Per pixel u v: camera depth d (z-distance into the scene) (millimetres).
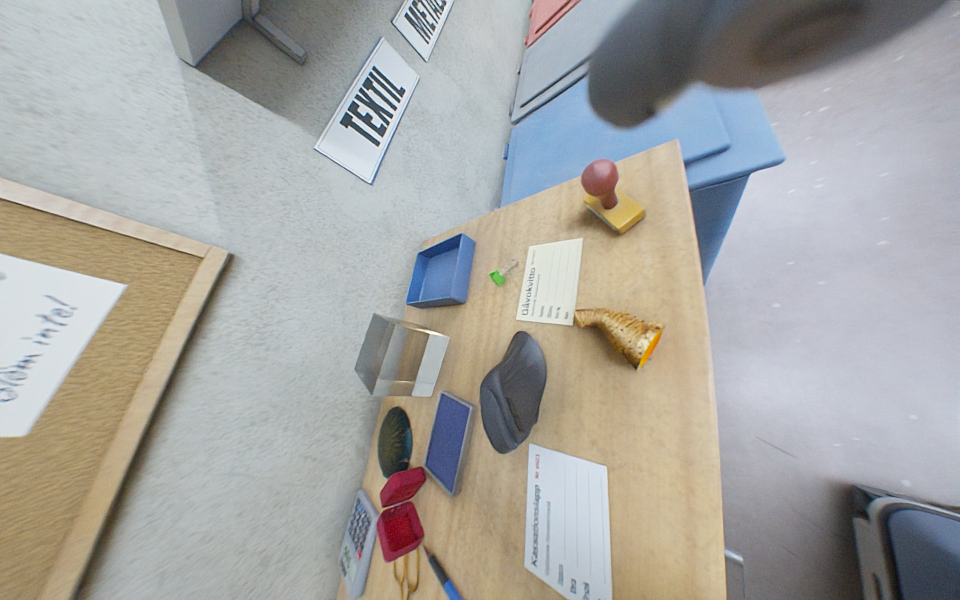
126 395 220
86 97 215
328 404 380
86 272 207
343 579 347
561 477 185
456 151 666
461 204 666
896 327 498
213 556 259
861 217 589
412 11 570
